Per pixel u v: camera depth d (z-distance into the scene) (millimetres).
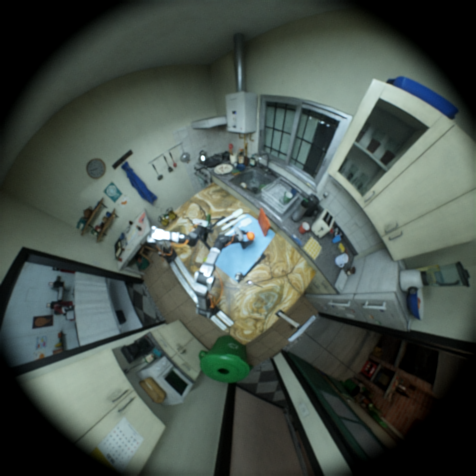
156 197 1437
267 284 806
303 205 794
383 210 223
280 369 618
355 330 824
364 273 505
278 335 1235
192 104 582
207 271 524
